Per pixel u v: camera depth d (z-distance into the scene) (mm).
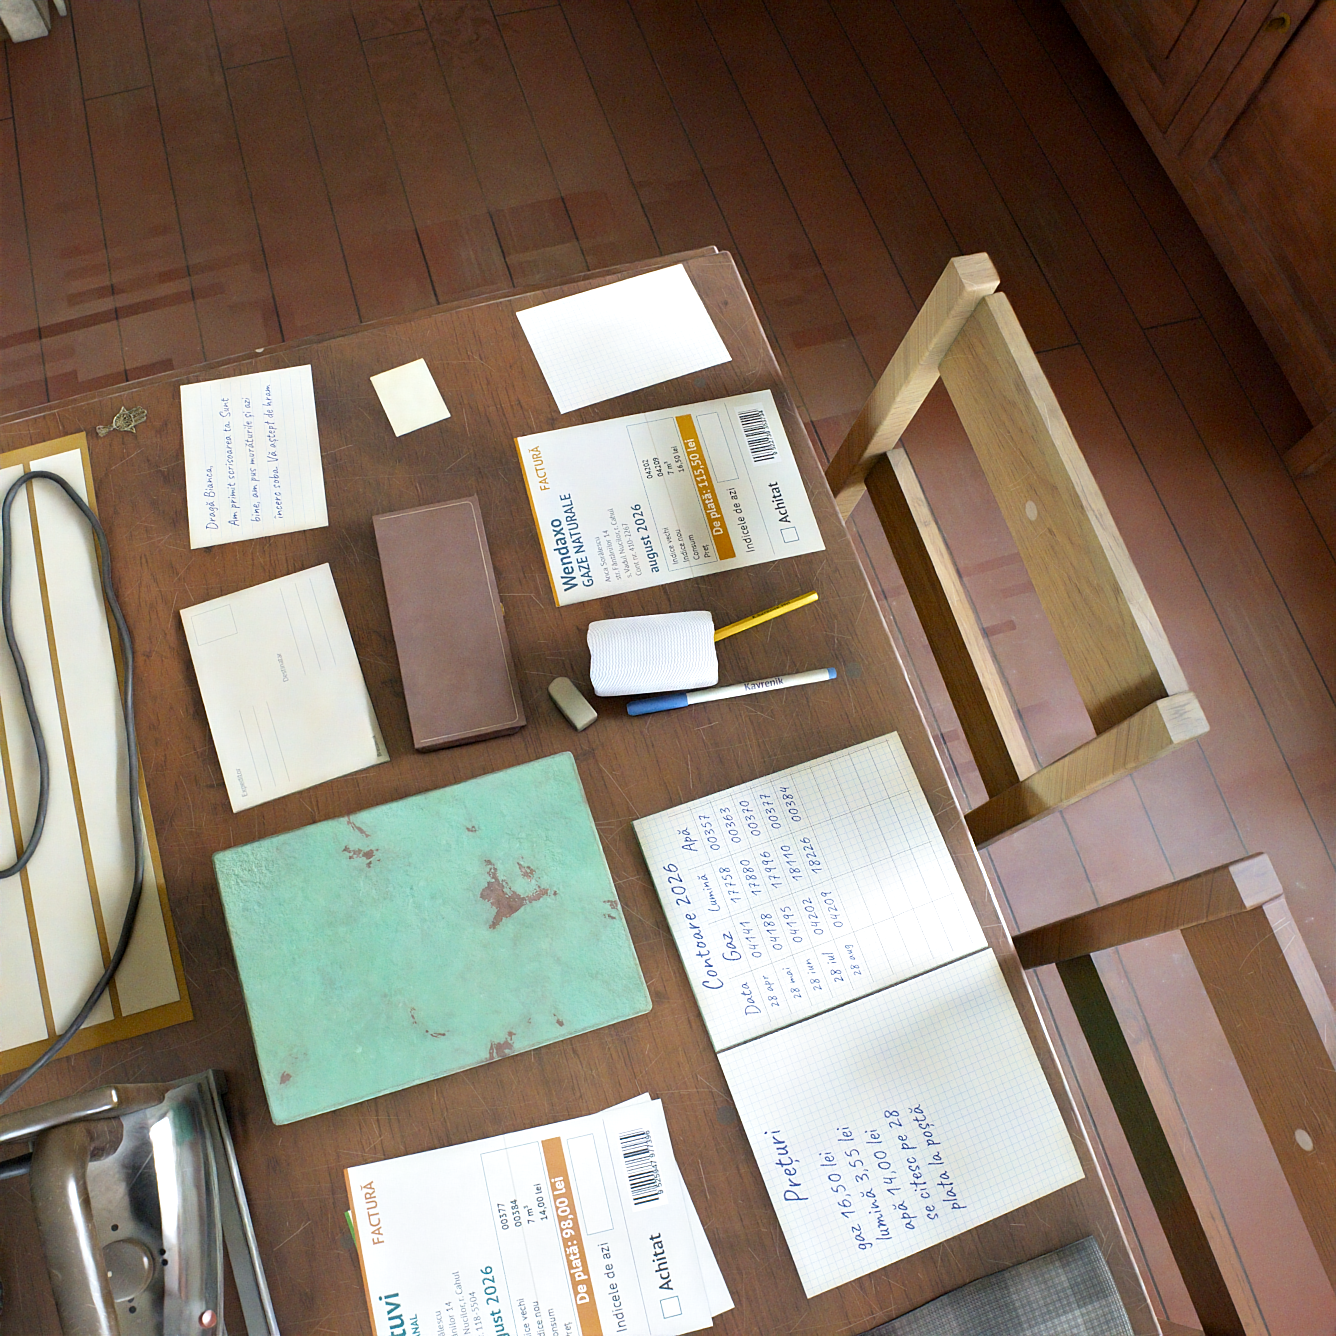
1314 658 1736
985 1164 751
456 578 841
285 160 1890
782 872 804
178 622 832
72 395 1715
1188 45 1757
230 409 891
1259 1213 1461
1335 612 1766
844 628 872
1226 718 1691
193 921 764
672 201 1918
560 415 912
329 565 856
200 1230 658
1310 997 666
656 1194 732
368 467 885
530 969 721
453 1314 698
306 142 1905
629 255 1874
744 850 807
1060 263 1944
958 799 1617
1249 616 1750
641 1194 731
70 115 1892
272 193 1865
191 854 779
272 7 2005
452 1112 739
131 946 754
